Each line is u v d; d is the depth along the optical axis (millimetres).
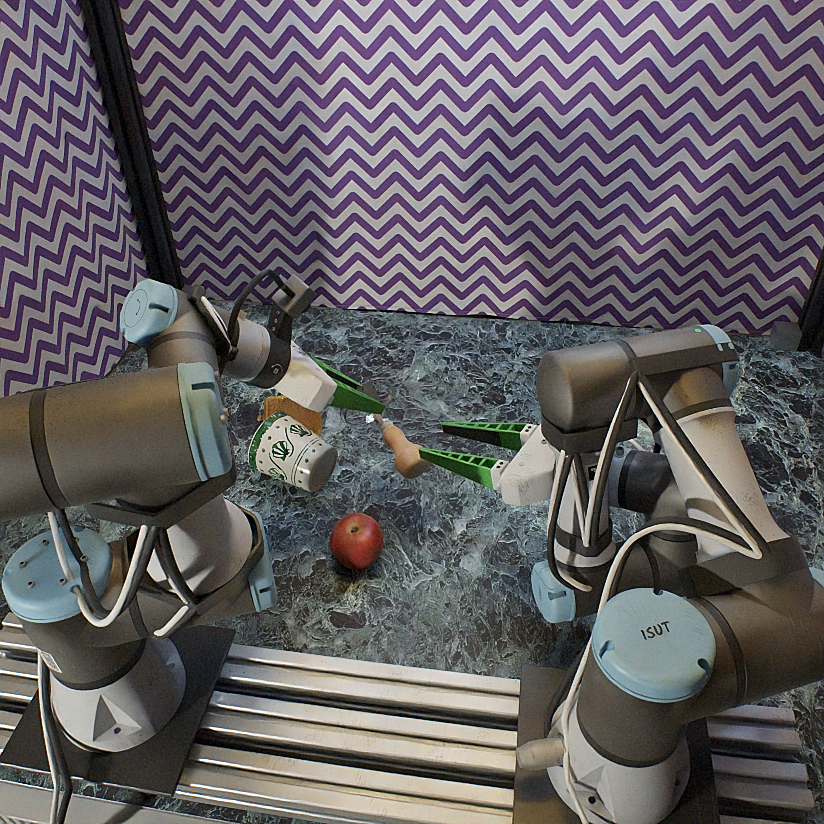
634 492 732
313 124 1179
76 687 655
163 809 696
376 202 1251
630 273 1258
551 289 1303
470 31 1059
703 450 631
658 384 645
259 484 1036
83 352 1179
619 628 552
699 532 595
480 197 1221
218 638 791
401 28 1070
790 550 588
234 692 780
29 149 1002
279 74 1138
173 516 483
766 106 1061
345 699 753
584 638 834
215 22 1103
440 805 664
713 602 583
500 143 1160
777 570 571
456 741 708
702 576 601
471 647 829
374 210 1261
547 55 1063
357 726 719
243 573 615
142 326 668
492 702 734
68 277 1121
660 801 613
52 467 423
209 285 1408
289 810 679
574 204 1202
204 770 686
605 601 620
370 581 903
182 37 1124
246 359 750
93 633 614
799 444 1073
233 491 1027
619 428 624
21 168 990
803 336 1233
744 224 1178
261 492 1024
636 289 1275
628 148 1131
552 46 1054
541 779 667
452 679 754
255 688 777
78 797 708
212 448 445
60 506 445
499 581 898
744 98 1058
